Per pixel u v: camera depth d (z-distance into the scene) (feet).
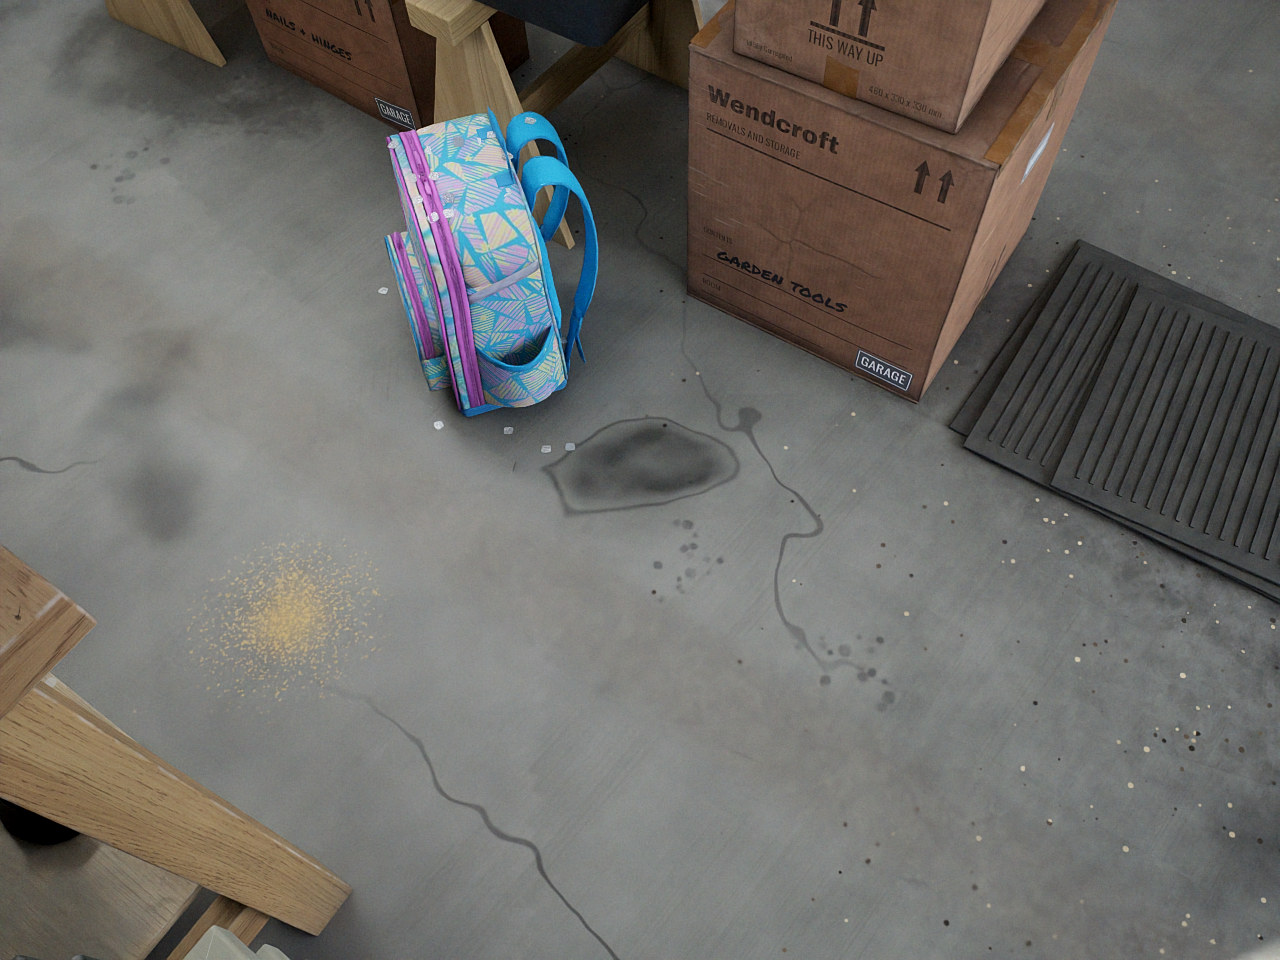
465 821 4.606
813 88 4.490
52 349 6.012
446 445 5.607
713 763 4.706
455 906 4.428
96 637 5.097
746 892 4.426
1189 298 5.917
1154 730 4.728
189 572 5.263
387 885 4.479
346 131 6.873
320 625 5.097
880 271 5.042
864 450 5.521
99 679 4.987
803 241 5.180
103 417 5.760
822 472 5.460
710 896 4.422
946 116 4.263
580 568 5.216
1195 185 6.425
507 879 4.478
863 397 5.693
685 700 4.858
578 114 6.896
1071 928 4.321
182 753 4.794
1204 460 5.344
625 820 4.590
